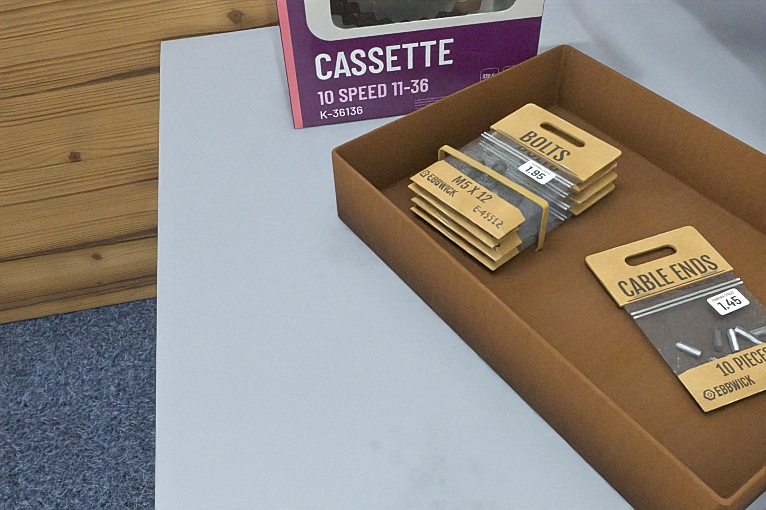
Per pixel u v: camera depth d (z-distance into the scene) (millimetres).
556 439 330
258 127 504
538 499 310
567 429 321
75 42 583
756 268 392
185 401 351
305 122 498
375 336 374
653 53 553
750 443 320
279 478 321
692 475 262
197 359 368
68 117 629
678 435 325
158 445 335
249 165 475
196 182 465
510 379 345
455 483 317
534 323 372
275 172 469
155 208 719
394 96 495
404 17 492
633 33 574
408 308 387
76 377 753
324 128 500
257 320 384
